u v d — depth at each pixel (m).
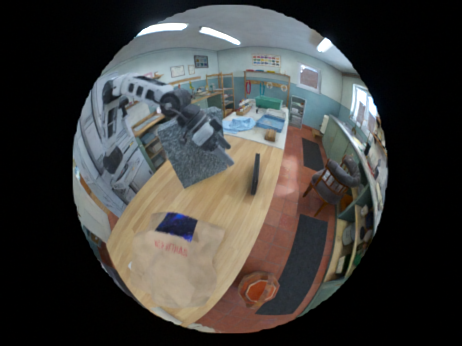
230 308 0.423
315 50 0.630
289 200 1.308
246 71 2.434
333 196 0.777
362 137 0.726
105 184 0.328
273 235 1.028
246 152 0.692
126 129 0.514
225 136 0.846
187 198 0.486
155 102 0.189
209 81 2.774
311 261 0.666
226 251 0.322
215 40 1.308
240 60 2.309
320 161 1.762
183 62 1.658
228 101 3.325
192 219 0.273
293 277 0.600
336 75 0.937
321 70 1.249
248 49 1.897
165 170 0.627
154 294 0.056
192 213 0.433
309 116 2.499
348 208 0.657
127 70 0.619
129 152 0.558
